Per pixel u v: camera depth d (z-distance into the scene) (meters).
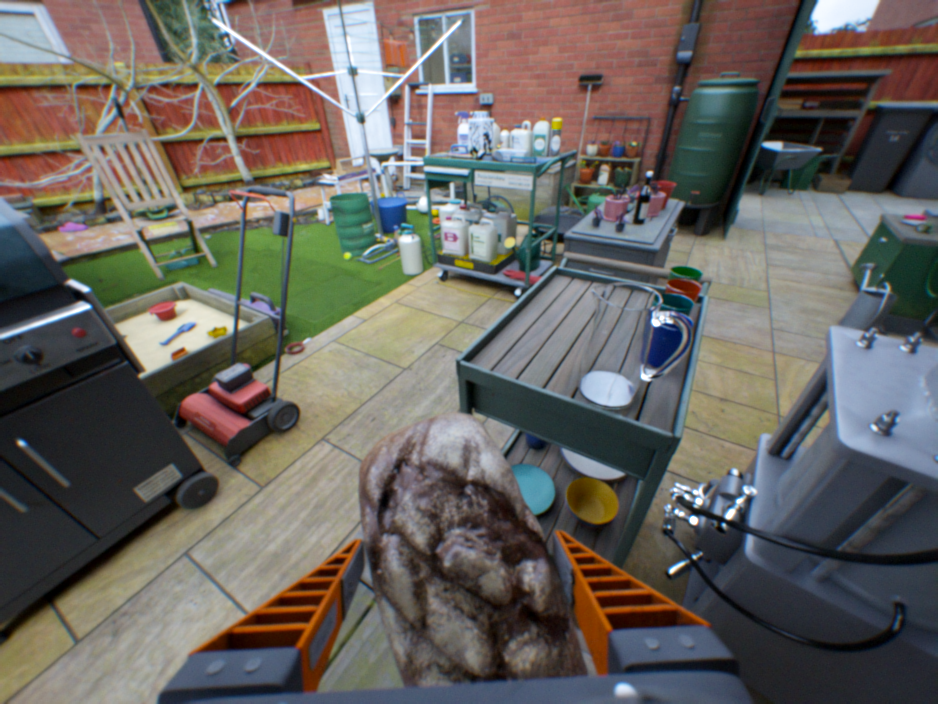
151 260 3.176
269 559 1.271
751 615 0.824
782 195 5.107
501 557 0.172
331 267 3.395
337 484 1.507
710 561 1.221
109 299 2.932
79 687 1.006
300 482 1.519
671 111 3.738
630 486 1.199
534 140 2.492
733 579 0.831
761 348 2.209
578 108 4.221
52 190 4.630
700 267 3.188
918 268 2.313
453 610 0.162
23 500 1.010
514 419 0.839
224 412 1.670
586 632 0.142
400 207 3.992
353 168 4.464
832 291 2.779
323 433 1.733
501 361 0.827
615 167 4.334
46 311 0.964
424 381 2.026
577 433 0.760
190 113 5.138
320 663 0.131
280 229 1.529
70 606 1.166
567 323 0.953
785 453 0.959
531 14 3.996
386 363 2.166
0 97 4.099
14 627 1.124
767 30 3.209
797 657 0.823
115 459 1.166
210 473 1.439
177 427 1.760
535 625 0.165
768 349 2.199
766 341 2.267
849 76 4.883
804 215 4.340
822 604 0.714
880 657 0.702
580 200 4.459
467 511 0.178
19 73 4.108
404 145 5.609
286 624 0.128
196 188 5.513
